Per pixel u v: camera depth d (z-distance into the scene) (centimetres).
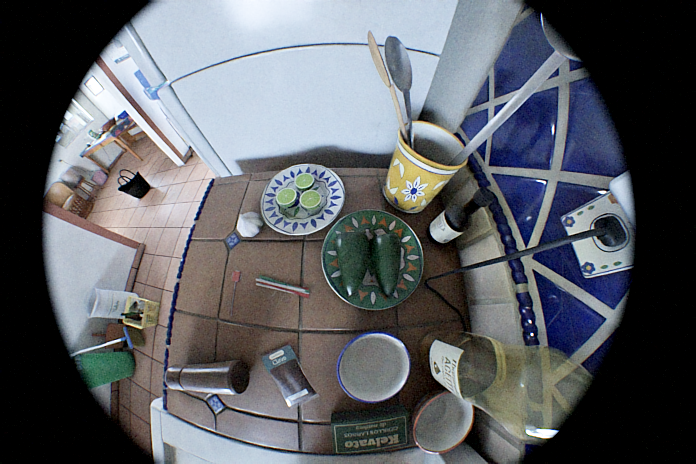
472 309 23.6
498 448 9.3
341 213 33.8
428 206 34.4
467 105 22.7
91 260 68.4
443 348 17.0
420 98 29.6
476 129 21.4
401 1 13.4
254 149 43.2
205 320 24.4
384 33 18.5
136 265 113.7
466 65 19.6
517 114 13.3
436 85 30.5
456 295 26.3
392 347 21.8
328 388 20.4
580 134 6.8
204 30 14.6
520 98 10.2
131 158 213.7
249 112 32.3
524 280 14.4
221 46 18.0
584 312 6.8
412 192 26.8
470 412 14.3
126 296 88.6
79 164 136.0
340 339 24.0
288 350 22.8
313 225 30.9
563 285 9.5
